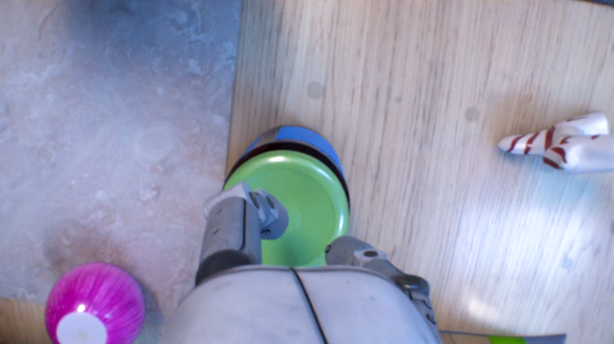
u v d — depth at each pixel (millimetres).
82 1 336
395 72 347
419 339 88
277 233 188
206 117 354
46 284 387
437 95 350
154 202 369
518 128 354
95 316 313
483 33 339
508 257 377
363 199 369
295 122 356
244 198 142
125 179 366
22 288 389
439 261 379
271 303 87
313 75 349
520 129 354
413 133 357
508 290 384
